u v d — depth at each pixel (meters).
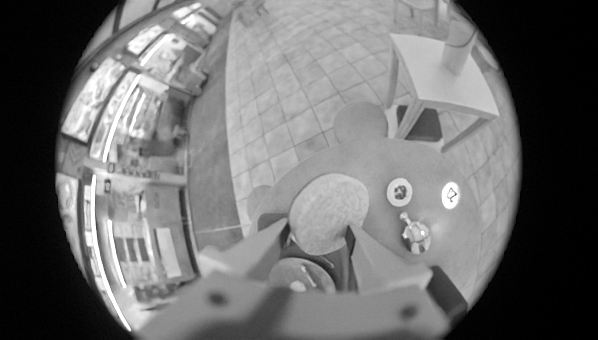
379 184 0.325
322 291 0.310
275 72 1.677
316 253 0.115
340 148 0.393
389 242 0.280
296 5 1.969
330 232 0.115
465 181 0.182
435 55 0.226
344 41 1.254
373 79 1.052
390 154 0.321
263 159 1.495
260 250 0.072
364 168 0.351
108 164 0.947
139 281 1.504
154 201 1.759
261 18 2.533
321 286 0.324
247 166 1.594
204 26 4.983
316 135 1.250
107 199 1.423
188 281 2.143
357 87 1.122
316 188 0.107
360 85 1.110
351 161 0.372
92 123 0.606
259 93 1.737
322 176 0.120
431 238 0.217
